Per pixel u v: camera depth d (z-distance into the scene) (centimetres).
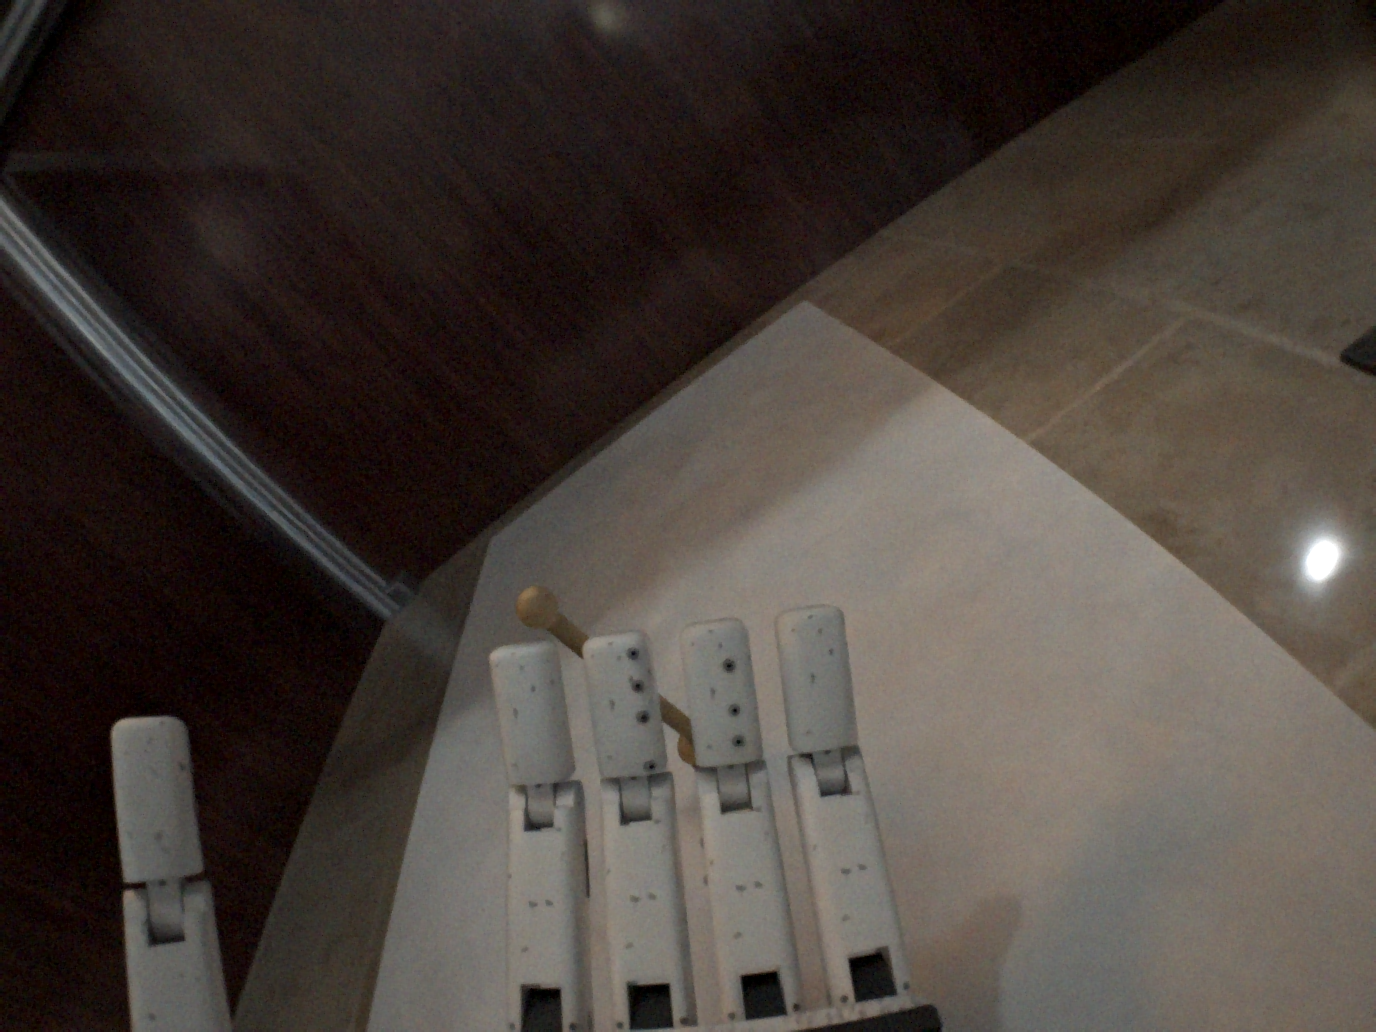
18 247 41.2
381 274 51.7
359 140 45.5
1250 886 8.9
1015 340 28.6
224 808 37.9
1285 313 17.3
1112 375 22.3
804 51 45.3
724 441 42.4
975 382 28.5
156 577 43.8
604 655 11.7
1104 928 10.5
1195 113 31.1
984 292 33.8
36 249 43.2
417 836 31.3
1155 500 17.3
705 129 48.4
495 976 20.4
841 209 52.7
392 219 49.4
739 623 11.9
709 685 11.6
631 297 55.4
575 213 51.1
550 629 17.0
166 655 41.0
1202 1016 7.9
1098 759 13.4
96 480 42.5
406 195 48.5
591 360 58.1
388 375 56.6
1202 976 8.4
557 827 11.1
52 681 31.2
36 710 29.2
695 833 20.5
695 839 20.3
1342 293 15.7
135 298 48.7
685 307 56.4
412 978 22.8
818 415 36.5
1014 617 18.4
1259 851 9.2
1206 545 14.9
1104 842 11.9
